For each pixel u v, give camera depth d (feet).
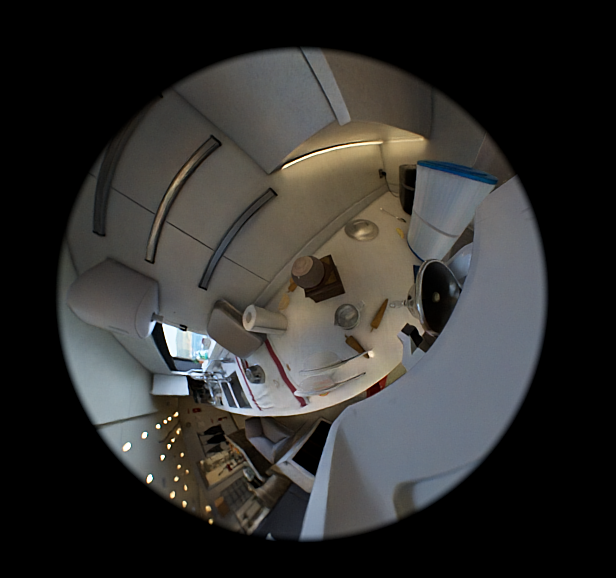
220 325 1.324
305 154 0.414
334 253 1.629
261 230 1.158
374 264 1.211
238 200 0.702
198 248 0.761
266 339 1.778
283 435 1.504
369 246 1.318
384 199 1.308
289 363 1.389
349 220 1.659
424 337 1.708
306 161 0.584
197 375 2.359
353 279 1.331
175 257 0.558
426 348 1.489
